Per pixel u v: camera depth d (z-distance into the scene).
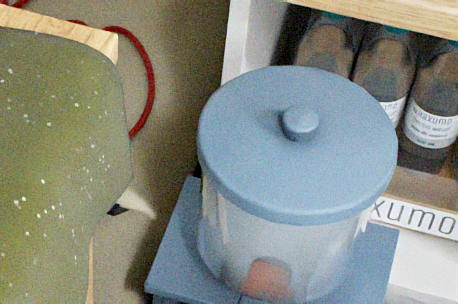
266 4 1.110
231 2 0.992
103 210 0.904
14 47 0.845
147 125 1.348
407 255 1.256
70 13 1.454
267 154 0.892
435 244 1.267
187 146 1.358
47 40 0.846
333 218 0.873
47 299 0.779
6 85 0.822
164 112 1.365
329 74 0.953
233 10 0.998
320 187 0.876
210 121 0.912
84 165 0.813
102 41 0.865
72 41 0.846
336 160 0.893
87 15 1.453
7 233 0.739
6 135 0.790
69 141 0.796
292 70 0.953
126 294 1.228
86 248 0.847
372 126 0.919
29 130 0.791
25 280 0.739
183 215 1.102
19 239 0.740
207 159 0.889
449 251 1.262
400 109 1.262
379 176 0.887
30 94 0.815
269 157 0.890
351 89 0.943
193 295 1.045
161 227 1.286
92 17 1.452
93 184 0.843
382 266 1.079
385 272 1.075
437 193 1.307
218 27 1.470
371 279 1.069
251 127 0.909
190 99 1.390
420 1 0.915
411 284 1.232
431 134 1.254
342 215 0.874
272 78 0.945
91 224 0.877
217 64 1.441
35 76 0.825
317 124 0.891
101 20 1.450
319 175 0.883
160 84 1.390
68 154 0.793
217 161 0.887
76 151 0.801
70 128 0.801
